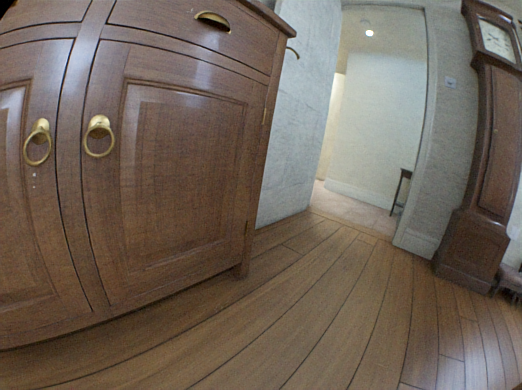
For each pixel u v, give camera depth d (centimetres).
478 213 74.7
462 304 64.8
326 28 107.5
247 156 55.8
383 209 229.7
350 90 234.3
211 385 33.2
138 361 32.5
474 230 75.0
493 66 44.6
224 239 60.2
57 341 23.3
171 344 41.1
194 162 43.2
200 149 43.3
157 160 35.8
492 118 57.9
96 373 23.3
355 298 72.0
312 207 182.2
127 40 20.5
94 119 22.5
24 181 14.5
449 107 88.6
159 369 32.9
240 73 43.2
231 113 46.5
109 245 31.4
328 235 128.4
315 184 300.1
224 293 65.4
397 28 131.0
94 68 18.6
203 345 43.9
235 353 43.7
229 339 47.8
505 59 34.5
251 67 45.1
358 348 48.4
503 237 61.3
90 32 14.2
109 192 29.2
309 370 41.1
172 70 30.3
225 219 58.3
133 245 36.7
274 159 110.9
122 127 28.1
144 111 29.9
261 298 66.5
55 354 19.6
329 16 104.7
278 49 49.0
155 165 35.8
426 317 59.9
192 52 31.6
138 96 27.9
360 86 224.7
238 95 45.5
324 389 35.4
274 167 113.5
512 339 29.4
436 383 30.0
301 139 128.4
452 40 68.1
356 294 74.4
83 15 10.8
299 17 82.3
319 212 171.7
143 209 36.5
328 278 83.6
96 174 26.2
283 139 111.7
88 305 28.2
